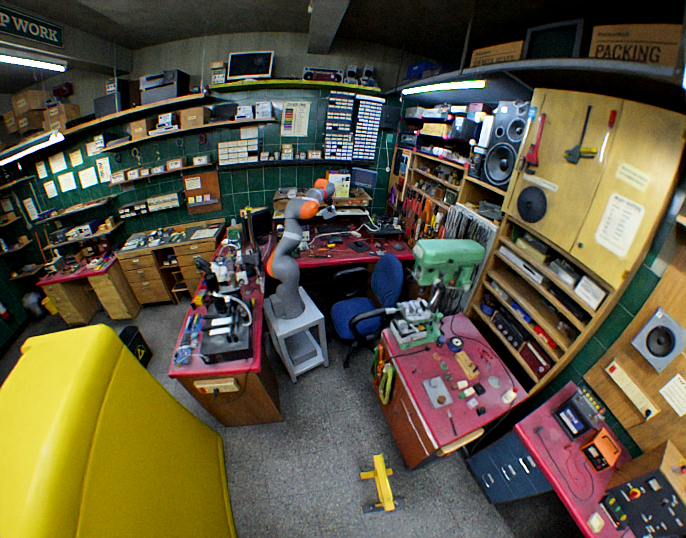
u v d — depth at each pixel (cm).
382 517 103.3
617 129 54.8
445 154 182.9
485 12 81.5
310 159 214.3
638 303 81.6
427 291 221.9
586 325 90.6
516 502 113.5
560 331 108.0
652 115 39.0
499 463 108.1
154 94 85.1
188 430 79.7
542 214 101.3
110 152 95.5
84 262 107.6
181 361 85.7
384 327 179.6
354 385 190.1
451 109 160.3
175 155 147.7
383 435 156.9
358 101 199.4
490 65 83.1
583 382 113.3
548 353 107.8
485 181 140.4
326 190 160.3
